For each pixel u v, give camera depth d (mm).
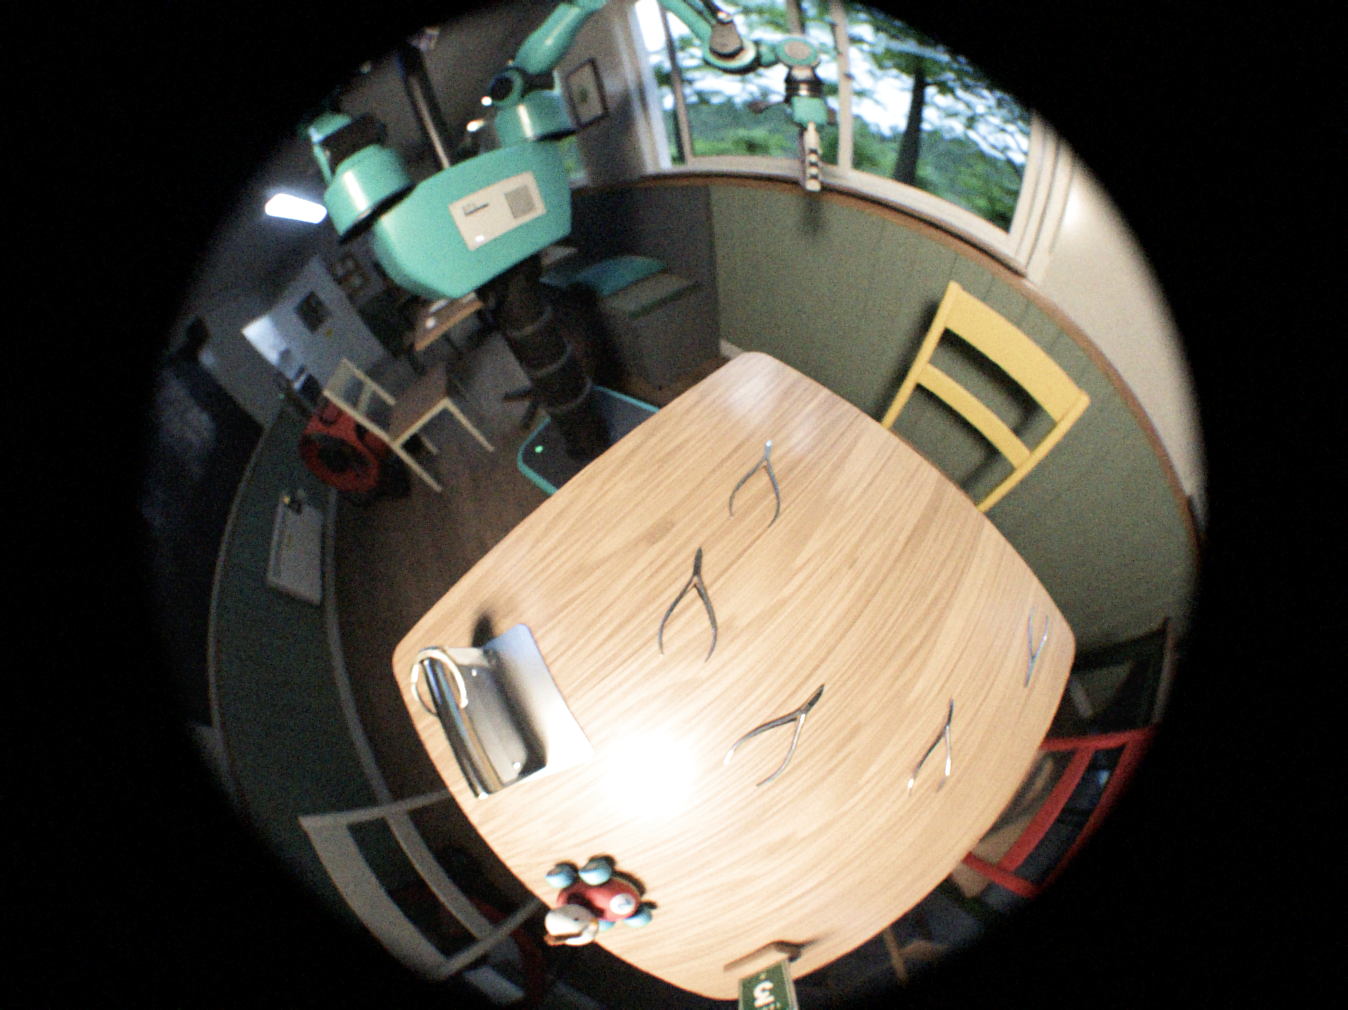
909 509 270
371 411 2178
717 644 246
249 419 668
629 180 935
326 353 1777
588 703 234
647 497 320
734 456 329
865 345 834
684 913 108
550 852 154
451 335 2472
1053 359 281
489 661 255
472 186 240
